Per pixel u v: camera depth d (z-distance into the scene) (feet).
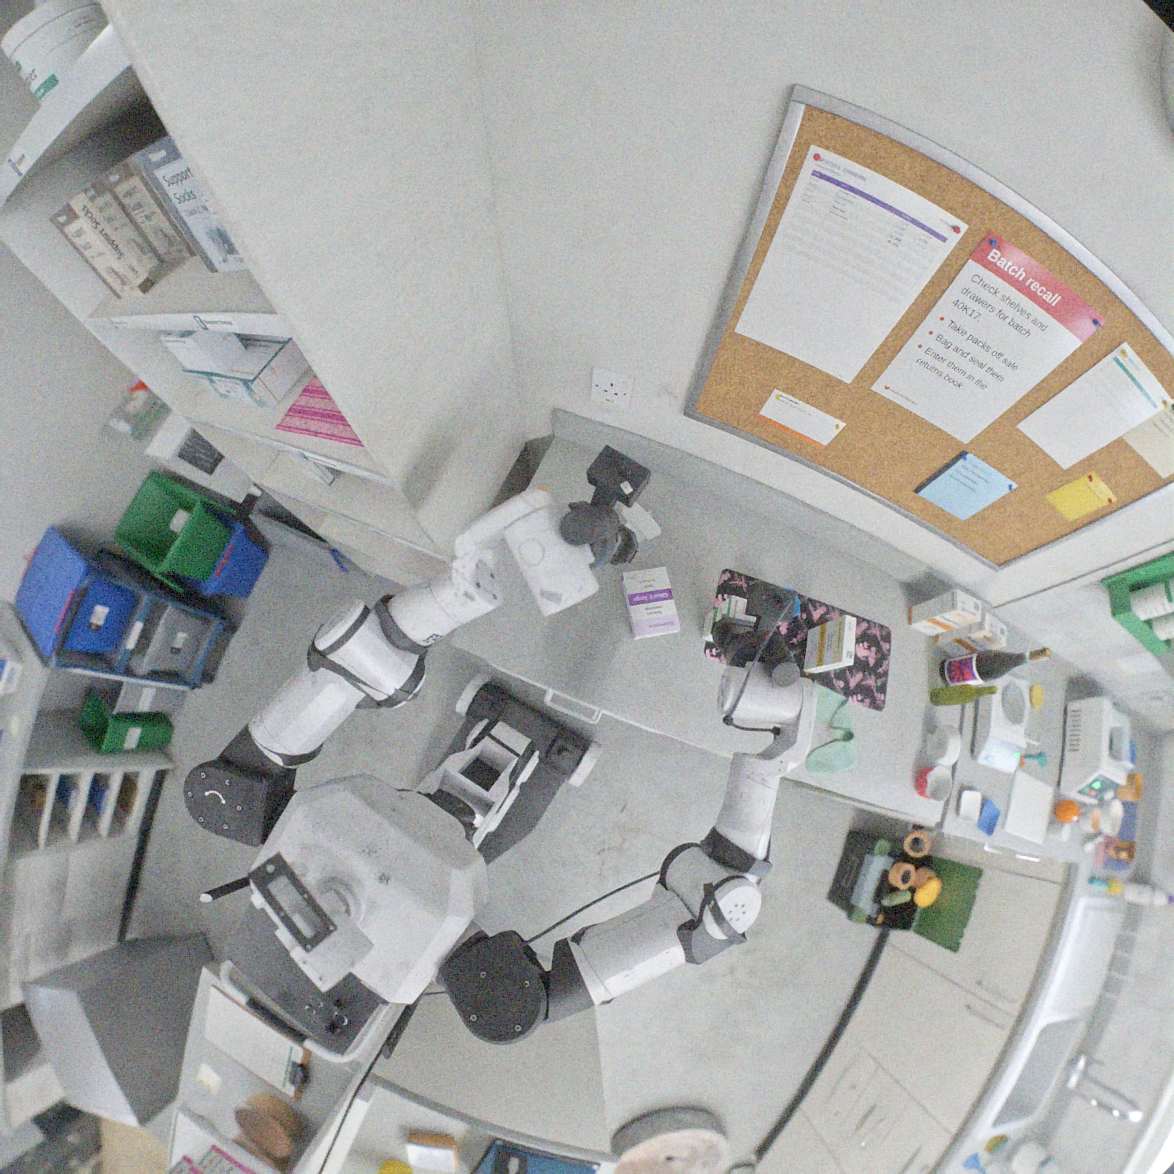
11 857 2.018
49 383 2.600
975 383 1.254
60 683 3.738
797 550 2.919
